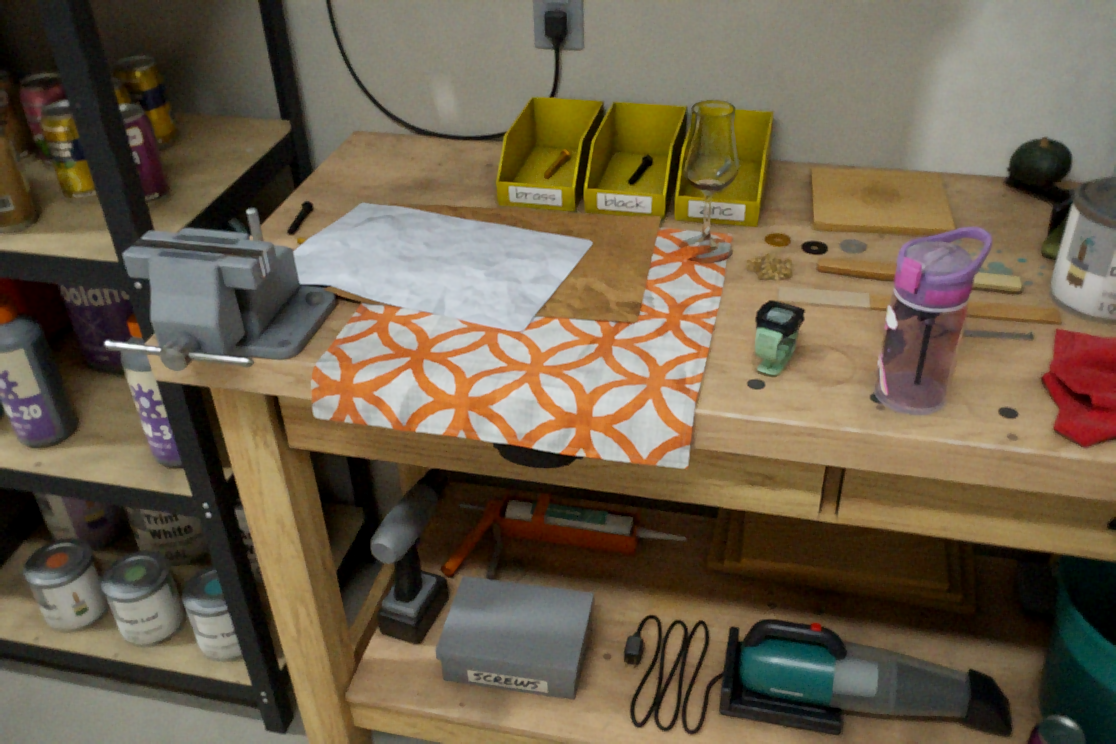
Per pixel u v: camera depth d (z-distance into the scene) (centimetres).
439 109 157.2
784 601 168.6
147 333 132.4
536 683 153.9
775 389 105.6
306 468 135.3
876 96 141.1
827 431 100.9
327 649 148.7
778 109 145.3
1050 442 97.8
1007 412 101.5
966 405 102.6
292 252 118.4
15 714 184.8
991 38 133.5
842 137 145.5
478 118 156.6
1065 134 138.2
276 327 114.9
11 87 145.2
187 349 104.8
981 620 164.4
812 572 167.6
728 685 148.6
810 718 147.3
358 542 203.2
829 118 144.3
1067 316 114.8
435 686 157.1
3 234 133.1
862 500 111.9
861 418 101.4
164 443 150.8
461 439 120.3
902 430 99.8
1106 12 128.8
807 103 143.8
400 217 135.5
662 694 154.1
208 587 175.1
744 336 113.4
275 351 111.5
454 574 175.4
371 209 139.0
